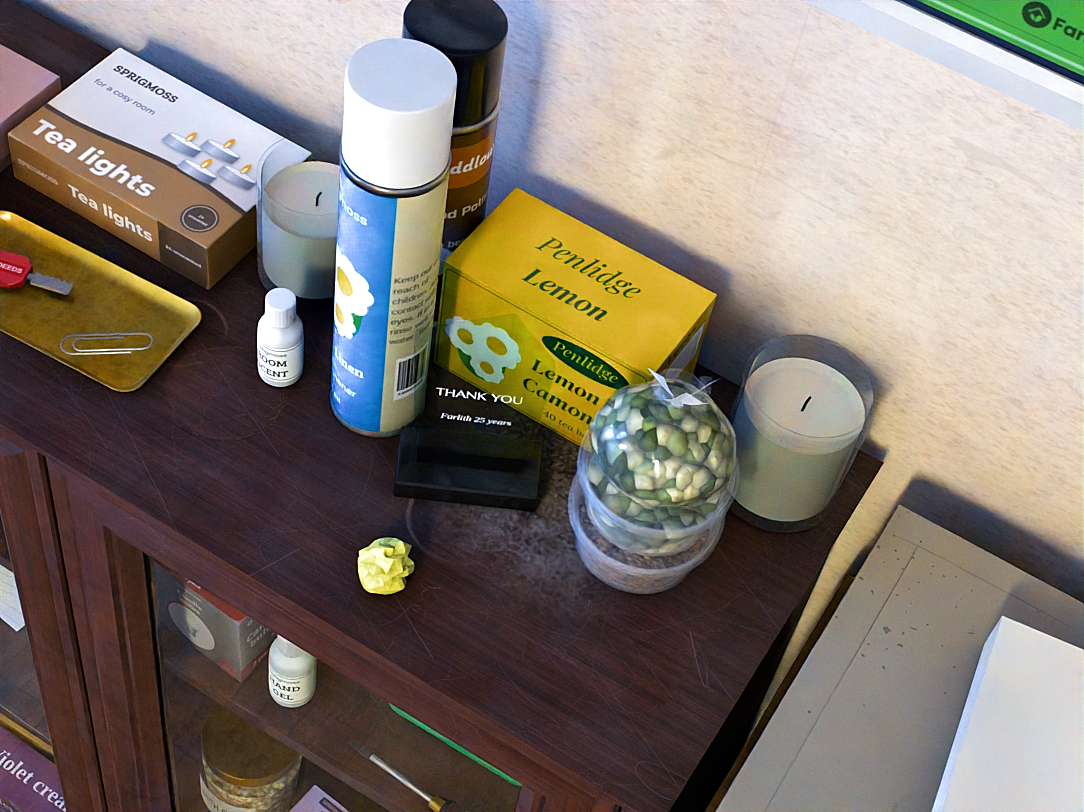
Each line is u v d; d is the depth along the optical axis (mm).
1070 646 876
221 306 1011
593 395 941
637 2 897
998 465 979
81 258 1016
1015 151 834
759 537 955
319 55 1055
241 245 1024
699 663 902
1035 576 1023
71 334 984
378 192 816
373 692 945
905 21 801
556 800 909
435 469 940
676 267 1012
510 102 995
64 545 1030
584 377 935
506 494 936
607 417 862
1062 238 853
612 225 1017
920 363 959
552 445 977
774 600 931
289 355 958
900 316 944
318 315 1015
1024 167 837
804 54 862
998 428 960
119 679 1126
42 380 963
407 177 810
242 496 932
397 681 917
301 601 897
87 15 1152
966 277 901
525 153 1016
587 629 907
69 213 1041
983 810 814
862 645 897
